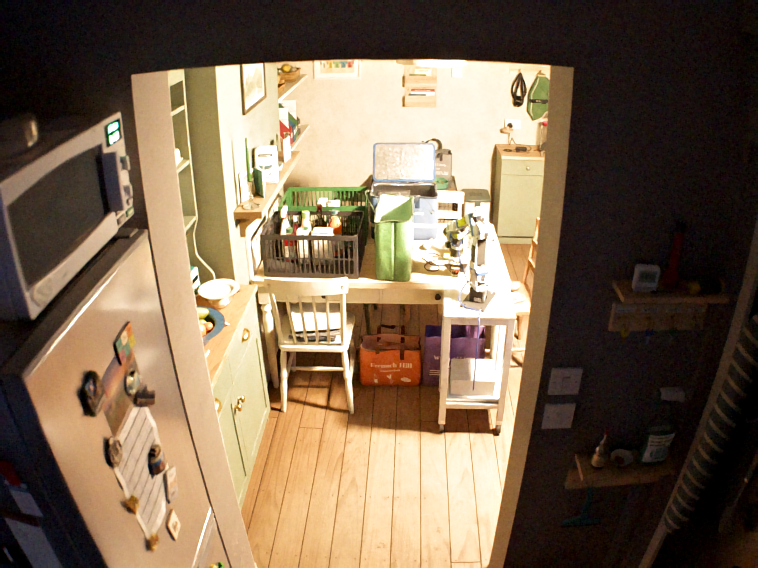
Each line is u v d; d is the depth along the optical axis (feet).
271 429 10.874
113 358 3.564
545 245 5.047
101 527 3.189
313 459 10.189
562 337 4.946
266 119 11.787
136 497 3.684
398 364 11.834
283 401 11.223
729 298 4.605
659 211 4.417
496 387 10.836
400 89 17.391
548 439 5.451
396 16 3.871
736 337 4.600
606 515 5.957
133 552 3.592
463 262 10.691
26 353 2.676
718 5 3.655
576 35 3.865
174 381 4.641
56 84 4.088
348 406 11.520
